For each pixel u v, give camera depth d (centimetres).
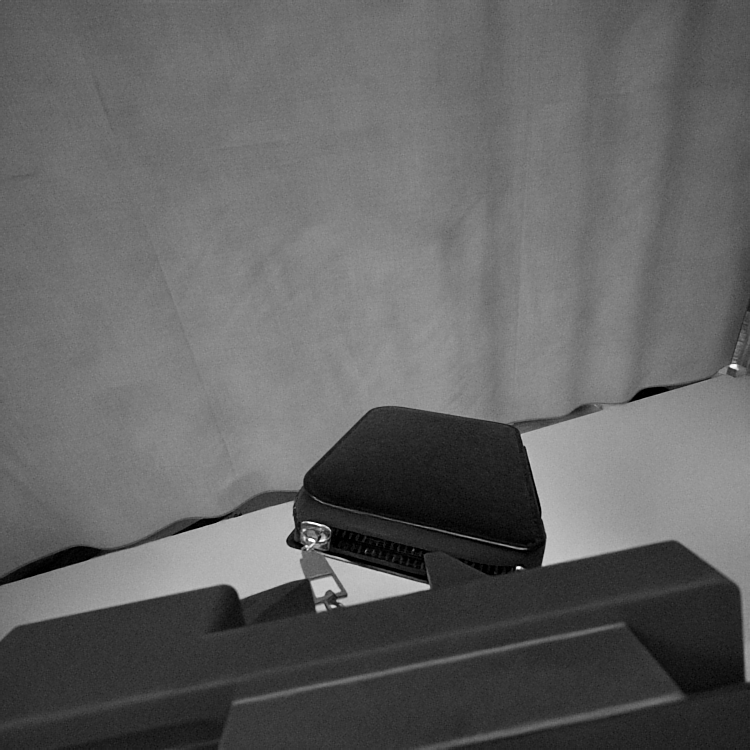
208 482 59.4
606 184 57.3
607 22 48.0
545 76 48.9
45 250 43.5
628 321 66.7
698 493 55.0
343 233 51.4
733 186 61.2
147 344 49.3
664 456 61.6
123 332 48.1
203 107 41.4
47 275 44.6
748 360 75.5
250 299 50.4
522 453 18.0
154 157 42.8
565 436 68.4
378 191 49.1
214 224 45.9
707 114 56.5
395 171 48.4
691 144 58.2
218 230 46.2
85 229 42.9
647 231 60.2
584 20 46.8
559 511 55.3
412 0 41.4
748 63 53.8
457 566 9.1
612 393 73.3
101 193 42.5
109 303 46.4
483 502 13.1
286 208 48.4
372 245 52.1
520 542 11.4
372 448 16.5
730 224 64.1
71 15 37.1
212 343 53.2
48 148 39.4
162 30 38.0
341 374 59.9
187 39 38.9
